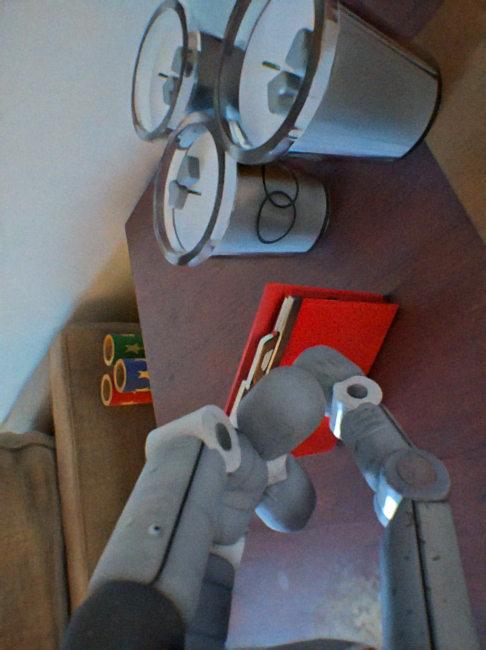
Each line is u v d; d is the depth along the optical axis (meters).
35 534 0.666
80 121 0.492
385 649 0.103
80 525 0.661
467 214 0.236
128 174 0.577
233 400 0.258
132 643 0.070
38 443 0.762
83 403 0.726
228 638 0.404
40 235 0.643
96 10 0.396
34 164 0.529
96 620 0.072
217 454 0.112
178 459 0.105
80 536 0.657
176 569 0.082
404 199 0.272
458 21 0.243
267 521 0.154
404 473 0.130
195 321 0.465
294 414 0.124
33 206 0.589
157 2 0.401
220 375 0.425
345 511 0.301
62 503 0.722
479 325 0.234
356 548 0.293
